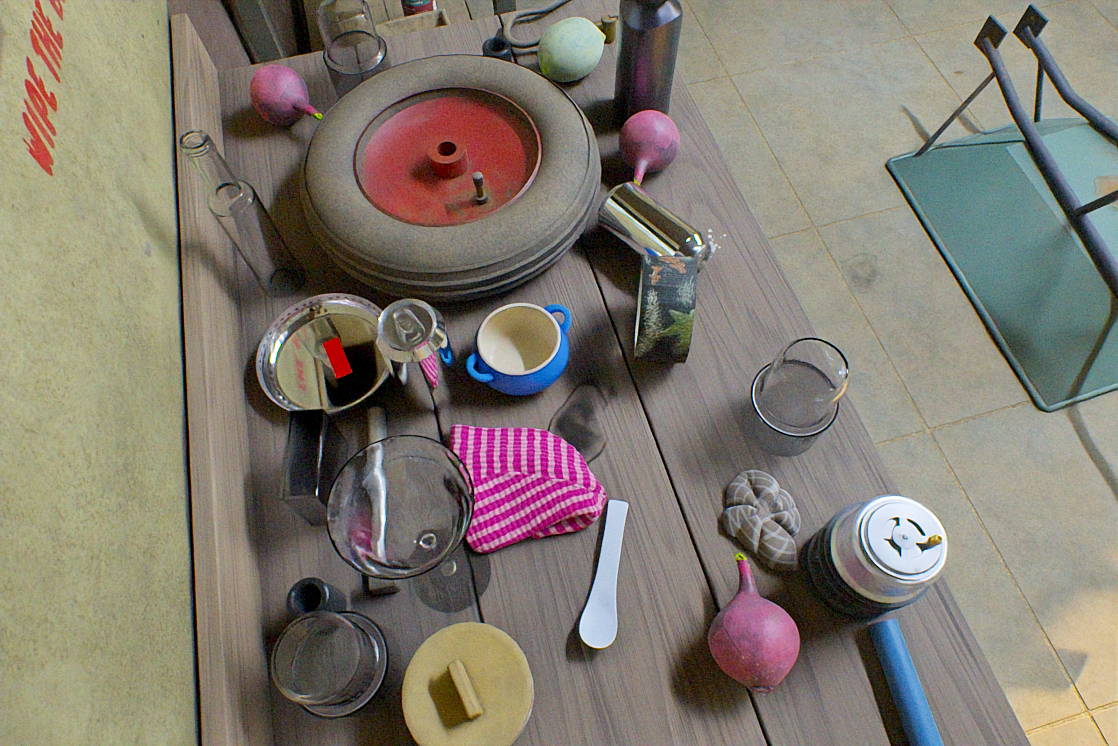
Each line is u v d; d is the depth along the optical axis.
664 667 0.621
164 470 0.583
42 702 0.381
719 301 0.791
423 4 1.849
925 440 1.622
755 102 2.124
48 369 0.462
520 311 0.759
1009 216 1.697
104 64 0.673
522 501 0.674
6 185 0.468
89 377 0.508
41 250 0.489
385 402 0.745
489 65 0.852
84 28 0.650
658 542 0.671
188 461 0.632
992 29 1.744
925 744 0.568
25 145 0.503
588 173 0.787
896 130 2.059
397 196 0.803
